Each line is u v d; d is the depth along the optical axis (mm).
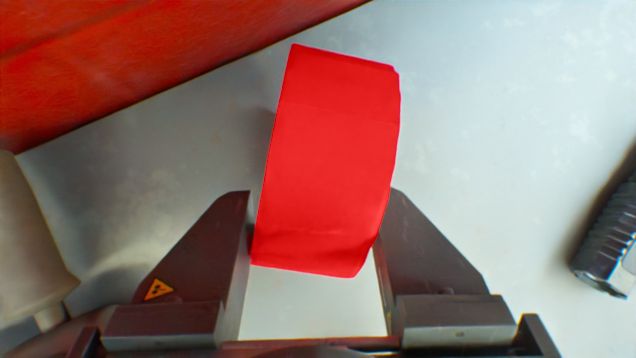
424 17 288
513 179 291
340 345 133
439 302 131
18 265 209
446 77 288
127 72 221
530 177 292
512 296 287
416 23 287
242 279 170
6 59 161
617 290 261
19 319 251
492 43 293
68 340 203
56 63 180
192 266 157
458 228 285
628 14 306
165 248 263
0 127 215
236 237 169
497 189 289
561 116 297
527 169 292
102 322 213
